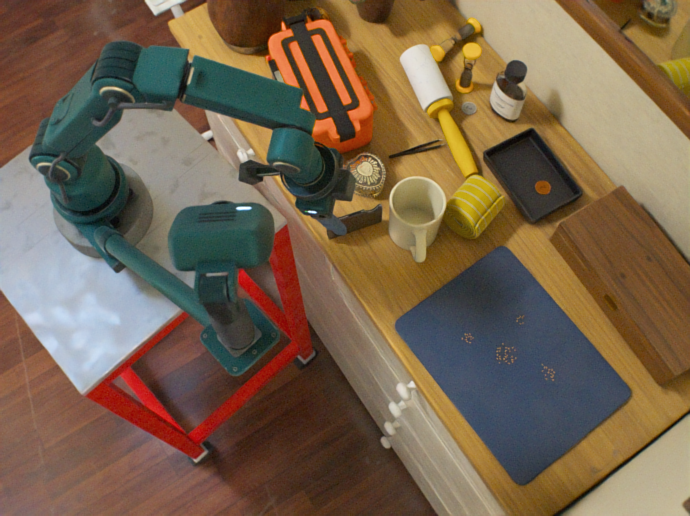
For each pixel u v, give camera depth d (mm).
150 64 740
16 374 1926
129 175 1095
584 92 1075
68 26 2402
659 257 1008
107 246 914
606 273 1000
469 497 1206
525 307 1041
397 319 1037
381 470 1821
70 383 1916
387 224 1101
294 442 1852
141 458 1837
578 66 1053
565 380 998
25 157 1163
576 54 1042
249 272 2038
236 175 1144
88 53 2354
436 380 1001
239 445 1849
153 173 1148
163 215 1118
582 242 1019
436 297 1049
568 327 1029
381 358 1237
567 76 1091
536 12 1072
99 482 1813
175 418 1878
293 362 1935
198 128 2229
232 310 599
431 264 1075
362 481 1811
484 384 998
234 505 1790
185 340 1962
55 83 2307
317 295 1507
